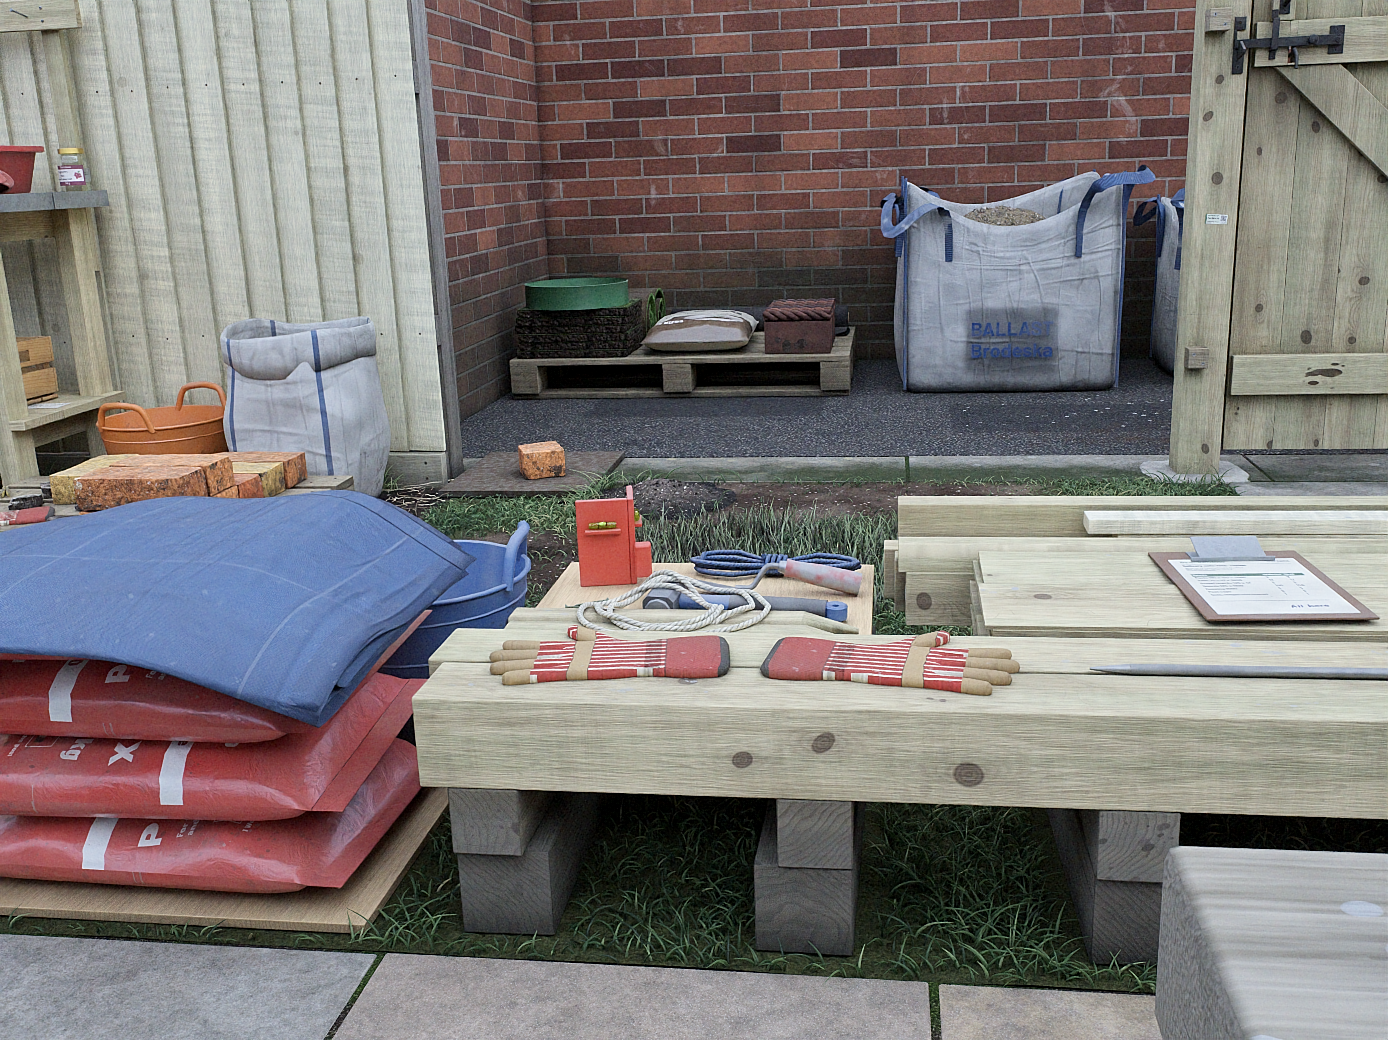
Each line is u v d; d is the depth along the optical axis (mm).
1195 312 3135
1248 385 3162
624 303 4669
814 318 4498
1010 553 1686
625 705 1295
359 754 1510
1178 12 4822
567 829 1452
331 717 1392
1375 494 3014
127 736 1411
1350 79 2961
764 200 5213
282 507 1581
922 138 5066
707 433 3984
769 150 5160
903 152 5090
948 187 5100
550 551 2813
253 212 3324
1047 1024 1223
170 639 1273
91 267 3355
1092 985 1274
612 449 3807
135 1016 1286
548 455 3382
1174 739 1224
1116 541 1726
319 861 1445
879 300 5252
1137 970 1300
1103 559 1651
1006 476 3305
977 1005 1255
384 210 3265
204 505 1632
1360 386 3126
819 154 5137
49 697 1412
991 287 4362
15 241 3433
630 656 1385
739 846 1568
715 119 5159
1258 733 1210
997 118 5008
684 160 5217
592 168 5277
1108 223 4282
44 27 3199
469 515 3106
